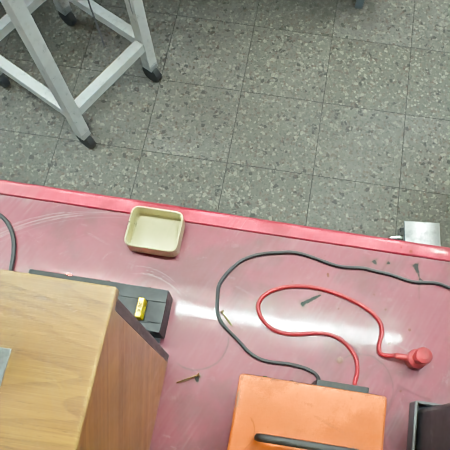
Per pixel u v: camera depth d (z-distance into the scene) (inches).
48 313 18.35
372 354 32.67
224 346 32.69
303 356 32.57
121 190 72.58
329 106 77.18
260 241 34.84
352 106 77.24
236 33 80.92
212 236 34.90
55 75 59.91
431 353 30.67
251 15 82.01
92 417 18.75
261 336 32.91
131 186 72.78
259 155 74.55
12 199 35.50
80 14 81.58
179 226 34.96
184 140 75.10
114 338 19.97
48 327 18.20
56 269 34.05
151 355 27.23
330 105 77.23
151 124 75.82
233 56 79.62
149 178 73.20
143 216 35.14
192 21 81.49
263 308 33.46
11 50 79.36
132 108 76.59
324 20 81.92
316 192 72.92
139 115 76.25
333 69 79.16
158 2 82.51
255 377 27.30
